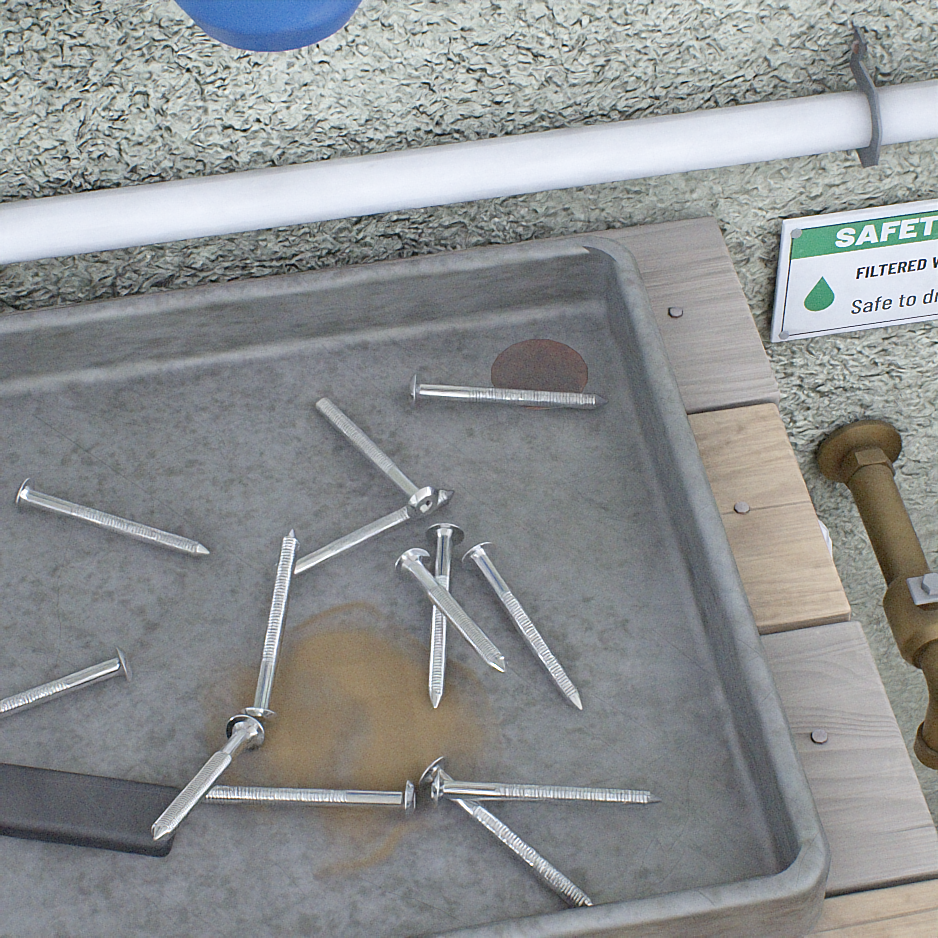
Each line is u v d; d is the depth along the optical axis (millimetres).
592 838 892
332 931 868
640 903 832
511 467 1016
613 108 1082
